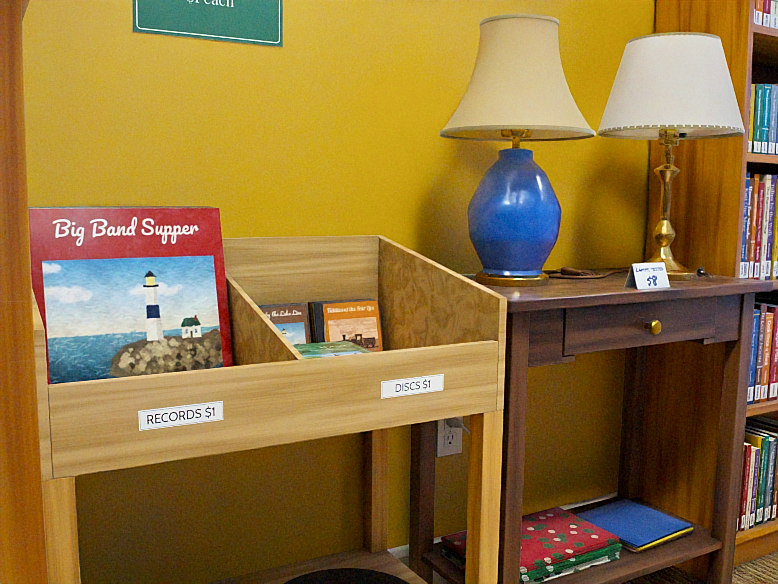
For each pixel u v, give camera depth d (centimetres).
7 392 25.6
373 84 155.4
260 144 145.2
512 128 135.3
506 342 132.7
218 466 148.3
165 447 98.2
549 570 151.1
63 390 91.3
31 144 125.6
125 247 126.1
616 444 202.5
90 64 128.7
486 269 151.1
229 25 139.4
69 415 91.9
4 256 25.1
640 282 146.1
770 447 192.7
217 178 141.8
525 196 143.3
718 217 177.3
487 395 123.3
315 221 152.6
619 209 193.3
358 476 164.2
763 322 186.2
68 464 92.5
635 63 157.0
